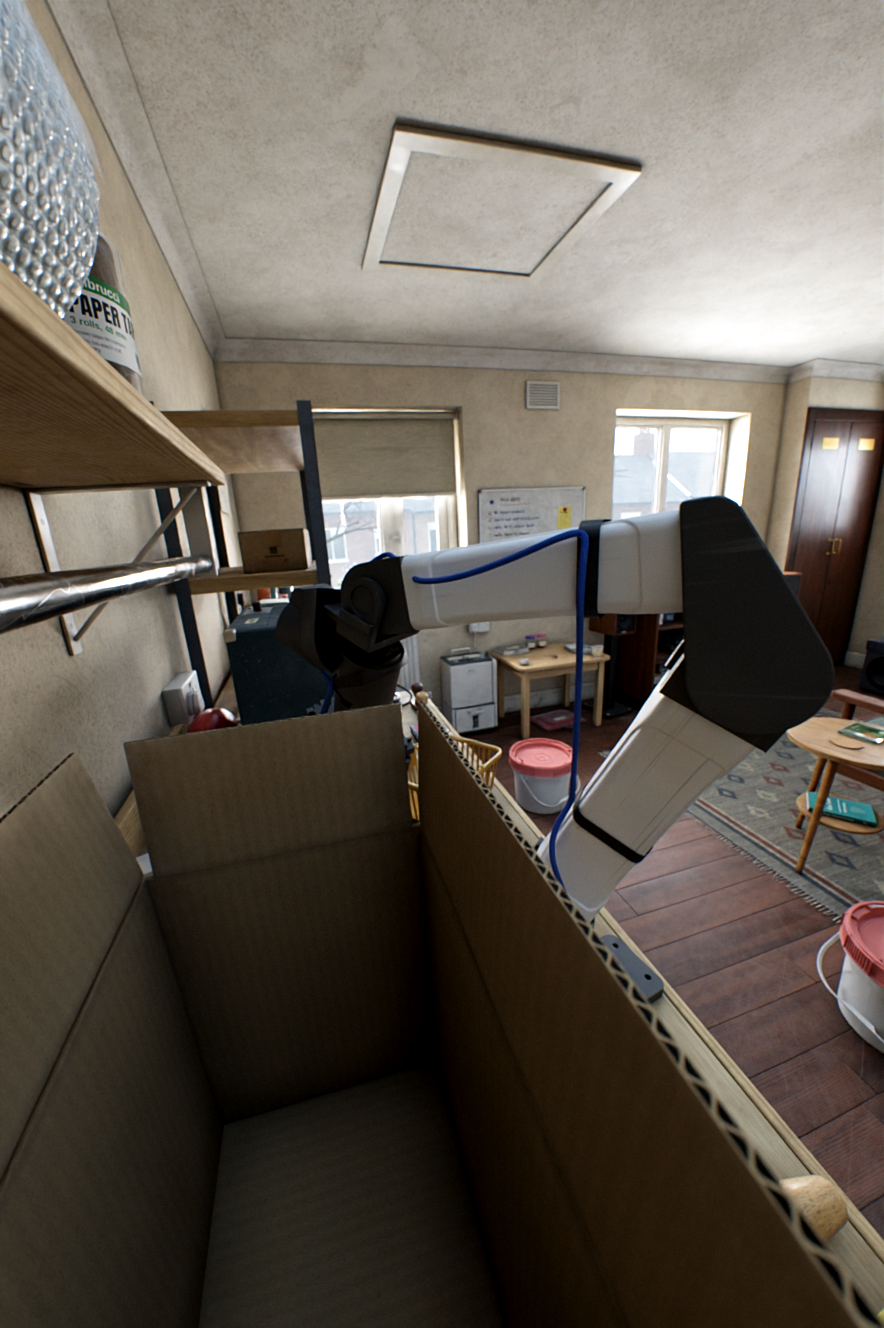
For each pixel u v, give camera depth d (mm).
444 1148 316
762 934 1459
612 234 1642
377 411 2727
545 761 2193
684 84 1053
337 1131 329
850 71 1013
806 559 3566
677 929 1504
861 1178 882
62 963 186
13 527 524
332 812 289
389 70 994
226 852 277
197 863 274
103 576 295
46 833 199
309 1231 278
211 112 1065
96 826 236
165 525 612
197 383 1850
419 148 1202
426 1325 239
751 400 3290
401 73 1003
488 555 299
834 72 1017
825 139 1219
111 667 740
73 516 673
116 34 862
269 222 1477
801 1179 270
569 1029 121
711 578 221
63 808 216
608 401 3007
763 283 2027
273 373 2466
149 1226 212
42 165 212
